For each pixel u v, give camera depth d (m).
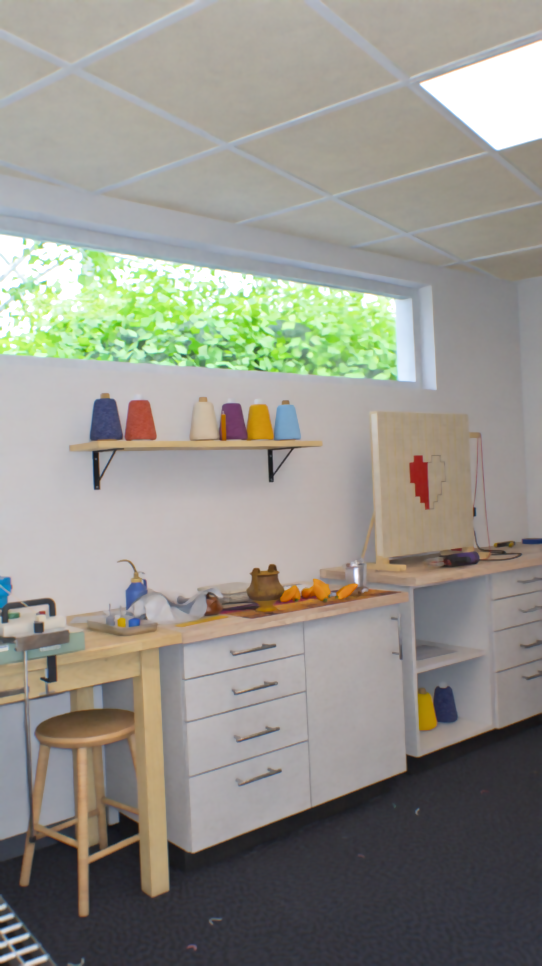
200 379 3.191
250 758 2.582
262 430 3.188
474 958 1.996
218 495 3.228
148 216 3.065
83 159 2.620
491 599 3.494
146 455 3.026
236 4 1.810
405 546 3.500
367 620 2.929
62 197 2.846
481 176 2.924
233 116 2.361
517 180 2.980
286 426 3.270
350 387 3.714
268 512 3.387
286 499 3.451
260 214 3.233
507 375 4.491
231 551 3.260
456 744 3.410
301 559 3.494
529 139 2.595
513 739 3.617
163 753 2.536
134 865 2.567
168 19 1.846
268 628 2.640
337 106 2.313
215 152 2.596
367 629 2.928
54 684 2.205
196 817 2.442
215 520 3.215
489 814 2.833
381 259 3.873
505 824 2.747
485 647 3.501
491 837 2.654
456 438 3.744
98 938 2.158
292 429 3.272
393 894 2.319
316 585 2.898
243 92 2.219
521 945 2.042
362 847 2.623
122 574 2.947
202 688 2.470
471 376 4.286
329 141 2.565
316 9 1.833
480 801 2.949
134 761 2.484
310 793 2.736
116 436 2.765
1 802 2.643
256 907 2.280
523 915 2.179
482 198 3.159
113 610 2.885
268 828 2.702
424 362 4.154
